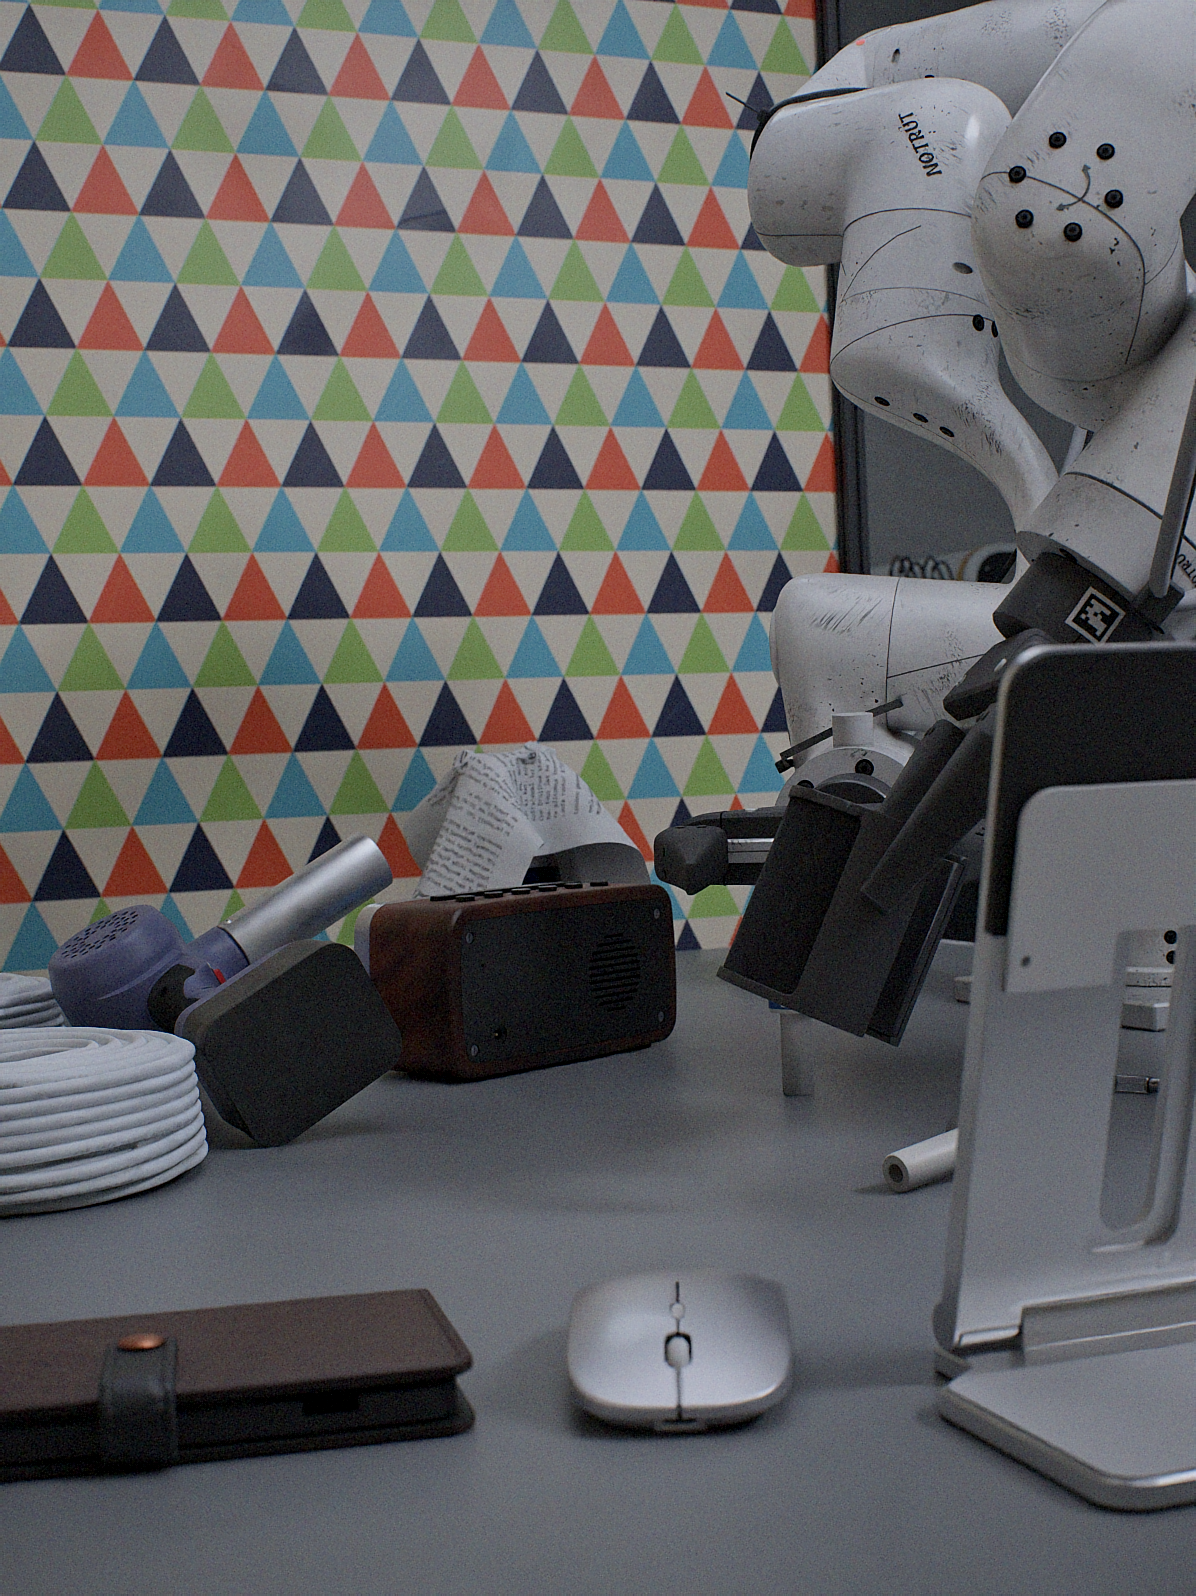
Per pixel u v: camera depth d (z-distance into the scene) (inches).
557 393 70.61
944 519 198.36
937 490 198.07
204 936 47.38
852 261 44.06
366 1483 20.67
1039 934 21.86
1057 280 31.24
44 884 64.09
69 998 44.65
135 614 65.13
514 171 69.96
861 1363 23.98
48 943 64.14
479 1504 19.97
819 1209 31.94
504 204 69.82
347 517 67.78
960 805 30.44
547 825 58.20
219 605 66.16
